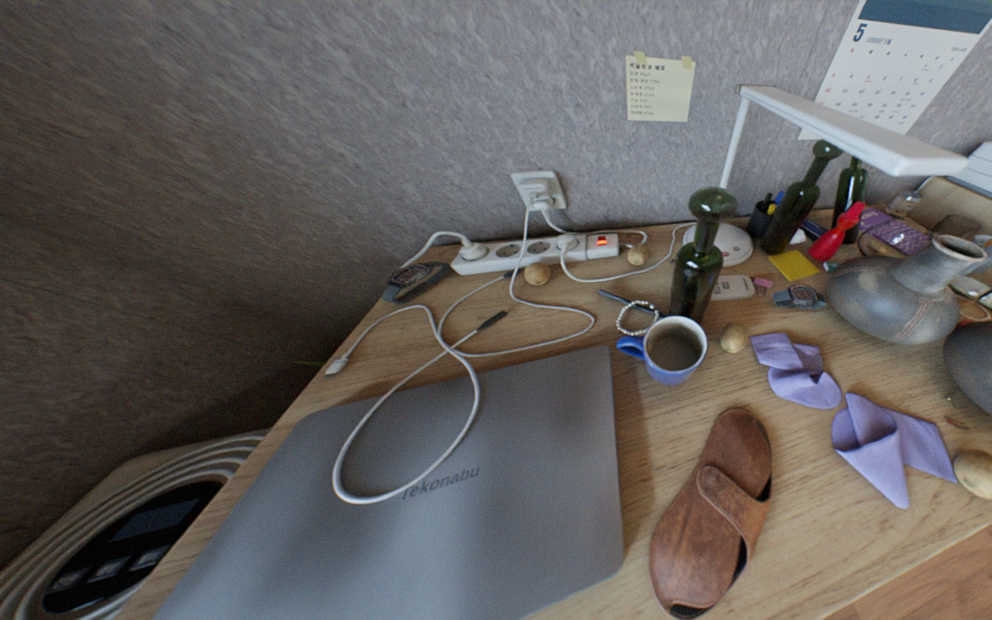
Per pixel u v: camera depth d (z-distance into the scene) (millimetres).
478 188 485
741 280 501
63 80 278
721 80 441
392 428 285
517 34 336
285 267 515
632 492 268
